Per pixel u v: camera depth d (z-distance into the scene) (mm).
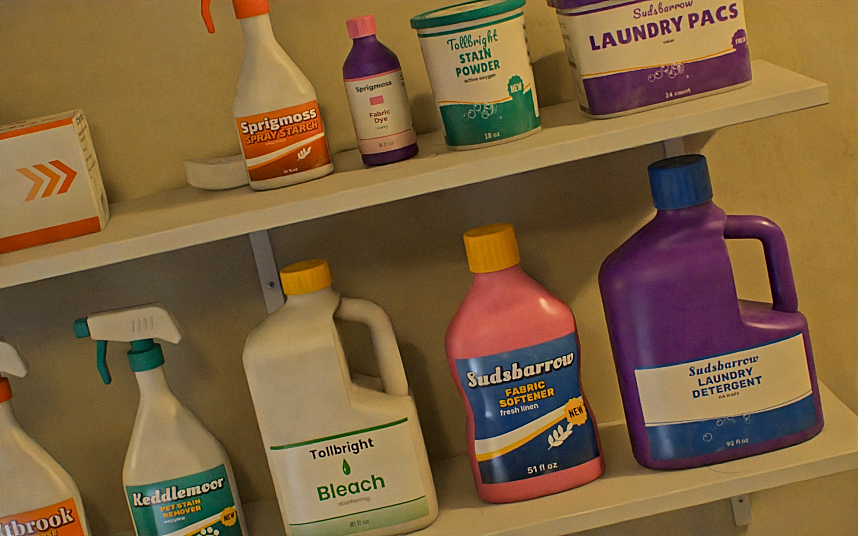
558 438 1658
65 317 1787
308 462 1629
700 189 1624
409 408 1637
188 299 1791
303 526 1645
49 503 1652
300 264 1652
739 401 1641
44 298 1781
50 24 1721
